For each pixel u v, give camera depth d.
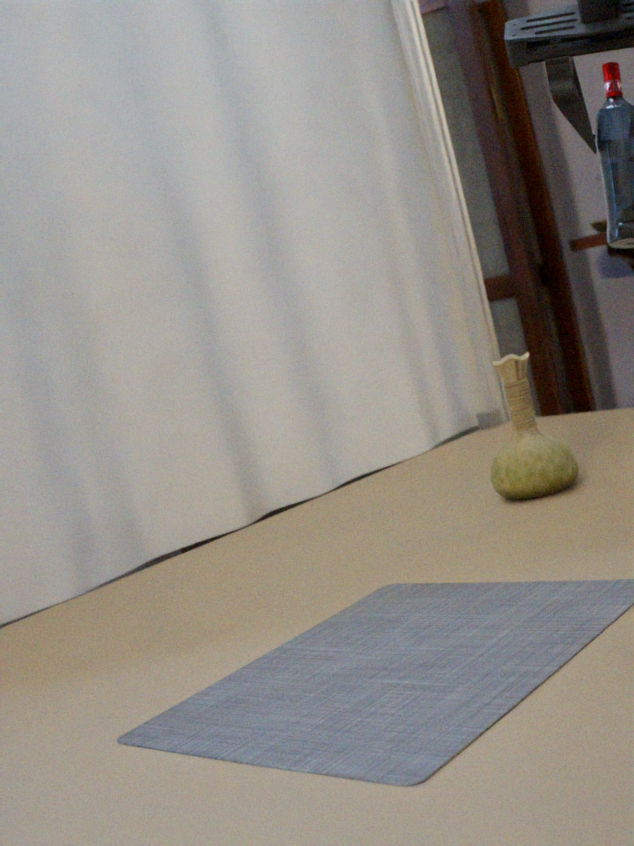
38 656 1.081
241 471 1.507
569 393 2.613
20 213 1.318
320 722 0.746
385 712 0.737
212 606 1.122
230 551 1.360
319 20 1.677
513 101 2.508
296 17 1.636
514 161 2.554
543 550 1.036
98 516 1.356
